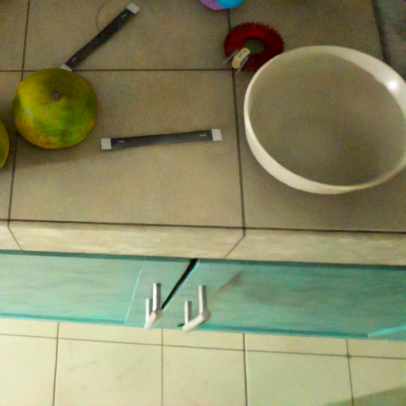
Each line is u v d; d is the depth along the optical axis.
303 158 0.507
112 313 1.098
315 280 0.668
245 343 1.270
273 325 1.087
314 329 1.101
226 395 1.234
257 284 0.717
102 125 0.560
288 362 1.239
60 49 0.602
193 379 1.258
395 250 0.503
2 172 0.558
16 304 1.089
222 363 1.261
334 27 0.561
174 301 0.846
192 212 0.512
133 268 0.646
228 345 1.273
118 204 0.526
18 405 1.296
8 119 0.580
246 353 1.261
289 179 0.458
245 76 0.556
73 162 0.550
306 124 0.519
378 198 0.490
